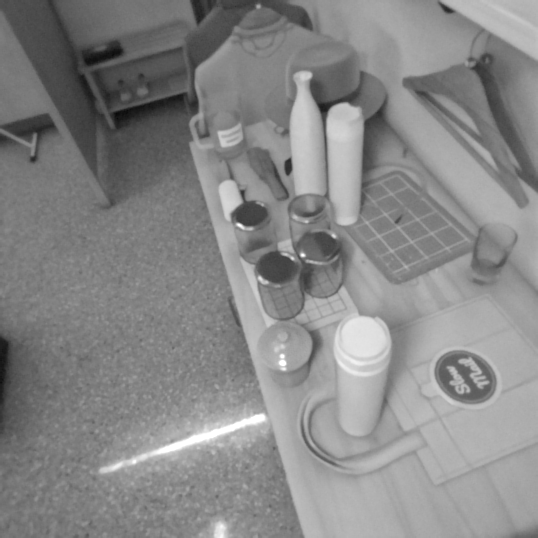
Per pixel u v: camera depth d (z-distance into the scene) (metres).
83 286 2.159
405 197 1.018
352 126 0.791
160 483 1.513
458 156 0.931
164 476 1.526
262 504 1.425
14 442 1.688
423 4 0.889
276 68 1.304
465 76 0.724
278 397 0.756
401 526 0.610
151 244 2.280
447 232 0.933
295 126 0.918
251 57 1.263
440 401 0.709
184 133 2.913
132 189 2.604
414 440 0.675
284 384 0.754
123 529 1.437
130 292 2.090
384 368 0.521
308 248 0.802
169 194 2.523
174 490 1.492
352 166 0.857
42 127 3.236
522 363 0.729
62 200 2.635
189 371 1.774
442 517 0.610
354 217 0.972
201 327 1.902
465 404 0.699
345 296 0.866
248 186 1.131
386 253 0.920
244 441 1.563
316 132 0.922
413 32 0.955
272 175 1.088
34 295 2.168
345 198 0.920
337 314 0.842
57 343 1.960
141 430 1.644
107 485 1.534
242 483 1.474
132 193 2.579
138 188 2.602
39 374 1.869
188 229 2.312
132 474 1.546
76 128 2.385
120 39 2.953
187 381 1.747
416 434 0.680
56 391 1.804
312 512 0.637
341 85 1.023
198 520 1.422
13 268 2.315
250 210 0.891
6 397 1.820
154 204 2.485
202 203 2.430
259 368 0.796
